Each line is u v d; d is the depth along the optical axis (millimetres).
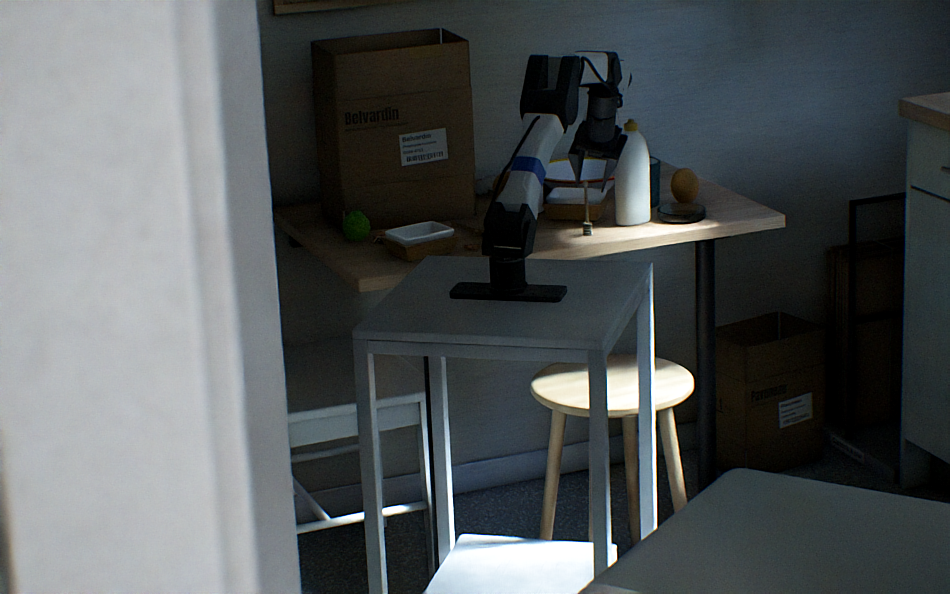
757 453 4723
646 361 3751
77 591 564
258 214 1735
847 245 4879
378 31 4378
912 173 4420
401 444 4657
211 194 558
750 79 4742
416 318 3459
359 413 3457
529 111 3636
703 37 4669
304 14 4307
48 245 536
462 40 4162
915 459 4634
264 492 1804
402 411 4091
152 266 548
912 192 4431
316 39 4332
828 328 4933
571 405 3989
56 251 537
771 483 2460
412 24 4402
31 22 519
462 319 3443
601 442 3355
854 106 4866
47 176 531
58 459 552
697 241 4097
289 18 4298
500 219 3529
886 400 4944
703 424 4246
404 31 4271
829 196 4906
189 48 545
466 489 4740
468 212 4224
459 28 4444
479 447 4734
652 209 4230
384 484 4658
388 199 4160
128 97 533
